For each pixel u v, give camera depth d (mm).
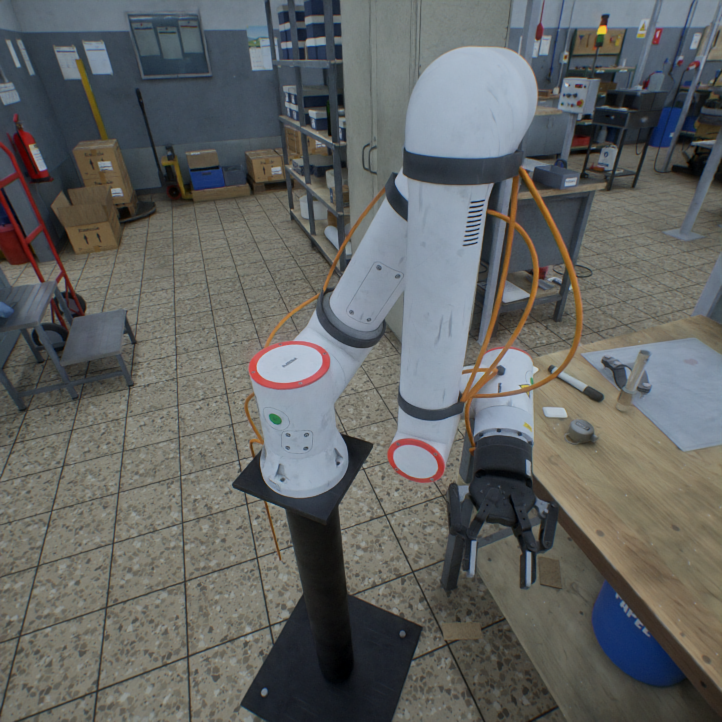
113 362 2594
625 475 756
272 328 2867
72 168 5212
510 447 545
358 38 2145
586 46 6646
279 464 684
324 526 796
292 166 4172
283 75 5568
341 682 1235
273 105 5715
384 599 1436
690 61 7503
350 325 675
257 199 5413
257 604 1432
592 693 1034
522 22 6207
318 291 3289
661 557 632
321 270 3601
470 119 359
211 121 5574
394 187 546
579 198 2417
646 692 1033
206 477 1872
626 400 867
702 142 4330
